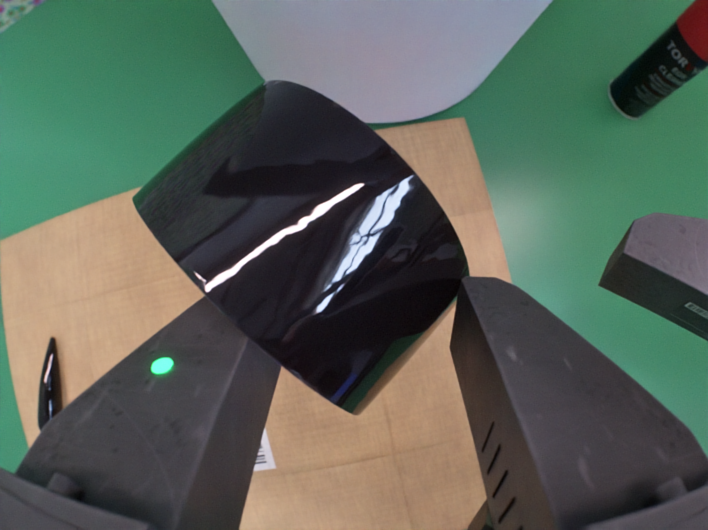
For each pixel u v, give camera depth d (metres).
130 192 0.241
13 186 0.243
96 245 0.235
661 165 0.262
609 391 0.057
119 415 0.052
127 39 0.261
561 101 0.264
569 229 0.251
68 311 0.229
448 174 0.248
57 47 0.261
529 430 0.051
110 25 0.264
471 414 0.081
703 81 0.280
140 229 0.238
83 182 0.245
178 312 0.232
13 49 0.262
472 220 0.245
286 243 0.070
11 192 0.242
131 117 0.252
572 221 0.252
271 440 0.224
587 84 0.268
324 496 0.221
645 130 0.265
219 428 0.055
